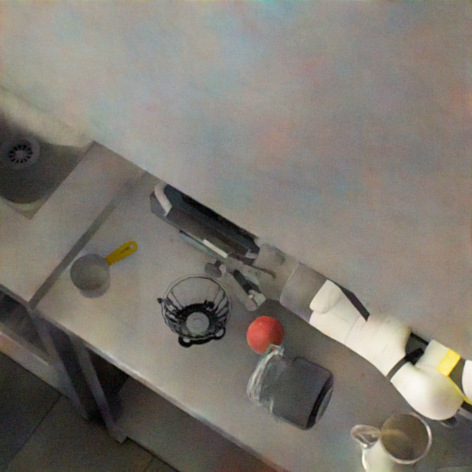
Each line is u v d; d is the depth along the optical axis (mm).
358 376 1554
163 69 380
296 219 415
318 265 439
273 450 1495
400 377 1082
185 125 407
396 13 274
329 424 1516
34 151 2020
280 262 1139
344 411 1526
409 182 341
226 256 1177
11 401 2446
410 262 386
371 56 297
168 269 1636
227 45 339
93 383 1960
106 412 2138
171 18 346
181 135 416
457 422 1483
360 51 298
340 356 1569
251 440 1502
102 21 377
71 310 1598
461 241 351
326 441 1503
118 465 2376
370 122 325
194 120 398
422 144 318
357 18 286
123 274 1630
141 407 2221
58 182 1711
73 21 391
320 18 297
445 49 274
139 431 2194
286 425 1514
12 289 1613
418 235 366
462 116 294
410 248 377
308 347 1576
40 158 2014
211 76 362
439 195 336
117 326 1586
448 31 267
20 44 438
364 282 425
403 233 371
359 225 387
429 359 1084
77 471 2366
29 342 2281
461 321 400
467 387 1018
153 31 361
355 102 321
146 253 1649
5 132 2042
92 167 1727
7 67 468
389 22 279
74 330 1582
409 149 324
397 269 397
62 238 1660
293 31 310
